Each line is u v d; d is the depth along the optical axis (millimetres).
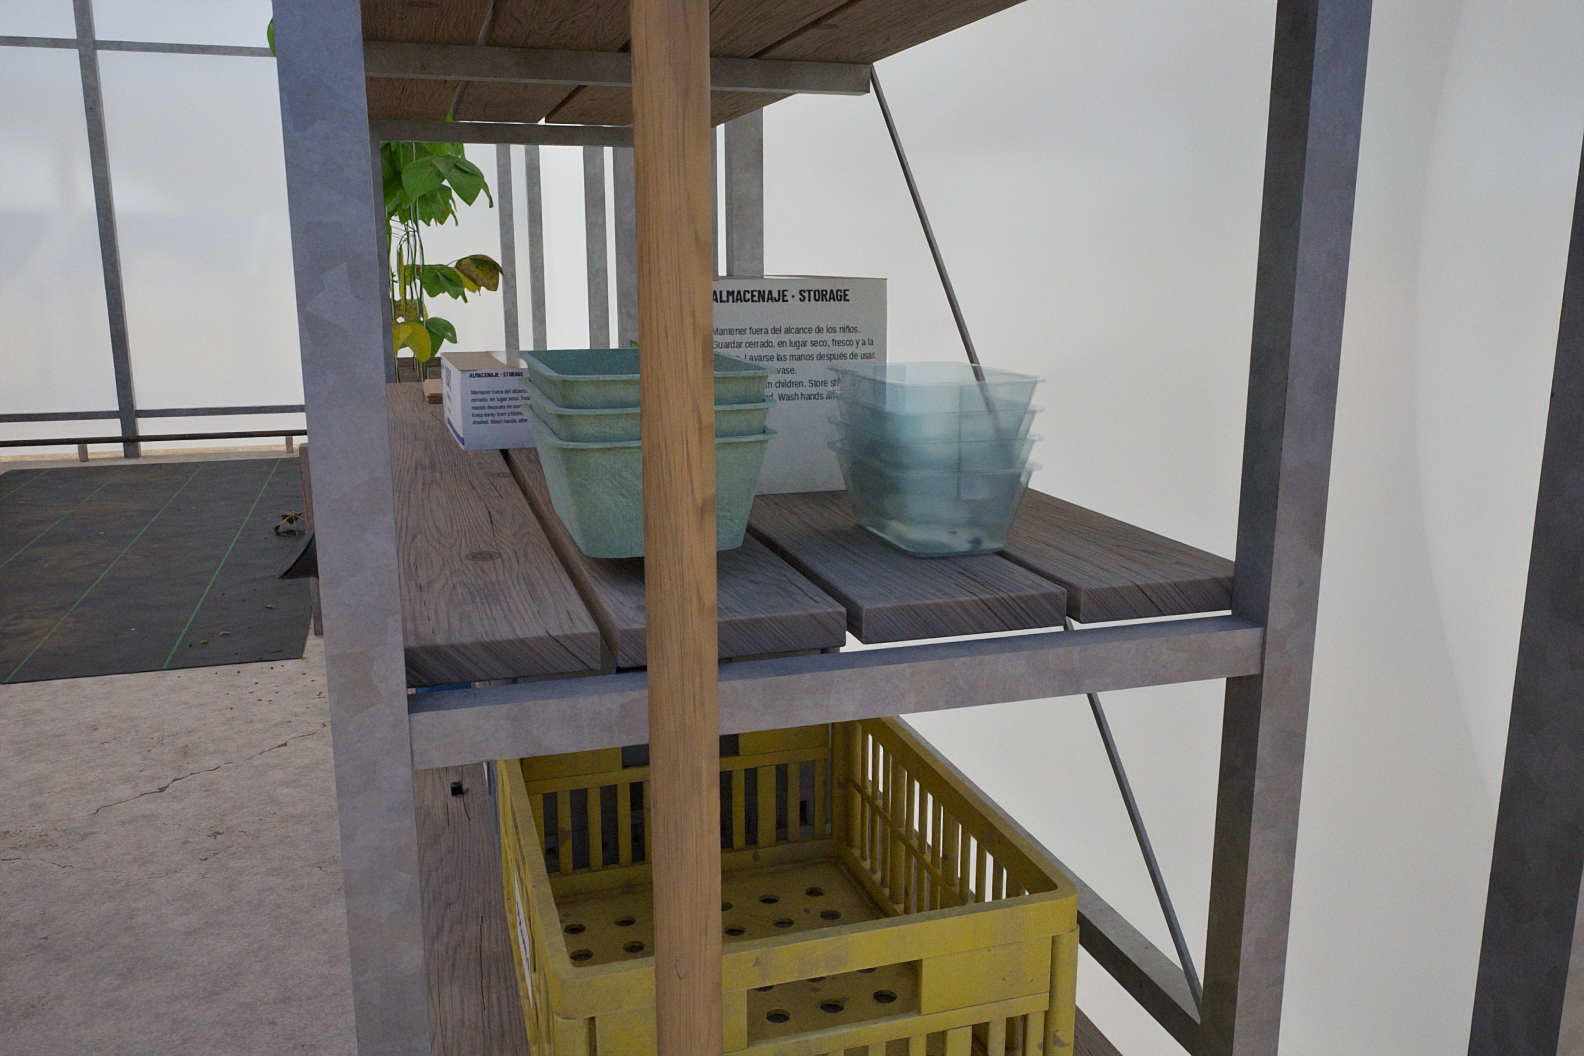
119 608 2654
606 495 615
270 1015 1233
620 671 1267
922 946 691
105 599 2724
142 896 1463
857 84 1168
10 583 2858
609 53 1098
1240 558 661
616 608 605
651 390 440
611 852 1081
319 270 477
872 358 899
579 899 1041
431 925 1013
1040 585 647
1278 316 620
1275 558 636
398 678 517
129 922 1406
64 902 1450
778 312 873
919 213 1084
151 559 3085
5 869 1528
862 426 907
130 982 1290
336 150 470
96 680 2211
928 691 595
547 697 543
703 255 433
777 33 1010
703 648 461
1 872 1520
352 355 486
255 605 2676
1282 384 621
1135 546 735
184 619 2573
